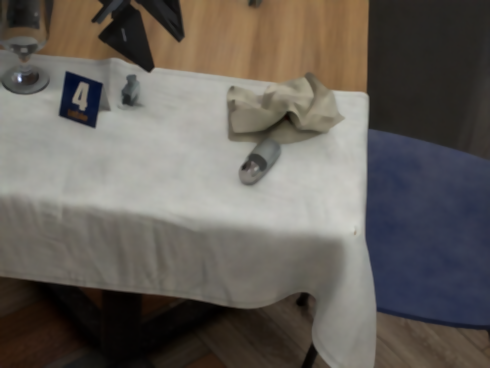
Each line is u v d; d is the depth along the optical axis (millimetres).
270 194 1700
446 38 2556
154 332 2445
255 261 1686
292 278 1730
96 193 1672
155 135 1775
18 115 1784
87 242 1696
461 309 1964
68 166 1711
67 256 1718
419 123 2716
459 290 2004
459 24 2519
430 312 1946
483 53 2523
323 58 1950
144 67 1744
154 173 1714
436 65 2607
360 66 1942
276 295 1745
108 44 1753
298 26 2011
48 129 1766
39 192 1662
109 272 1731
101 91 1751
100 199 1663
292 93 1809
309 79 1841
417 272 2027
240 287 1719
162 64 1905
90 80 1752
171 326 2460
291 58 1943
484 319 1948
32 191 1663
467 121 2639
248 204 1680
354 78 1917
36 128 1766
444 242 2095
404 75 2672
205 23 1996
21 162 1709
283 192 1706
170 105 1829
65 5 2003
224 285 1721
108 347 2367
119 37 1738
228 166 1737
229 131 1788
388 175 2194
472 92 2589
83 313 2467
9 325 2476
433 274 2029
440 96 2643
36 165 1707
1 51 1896
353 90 1894
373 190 2165
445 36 2555
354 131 1811
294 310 2568
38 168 1703
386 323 2561
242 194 1696
